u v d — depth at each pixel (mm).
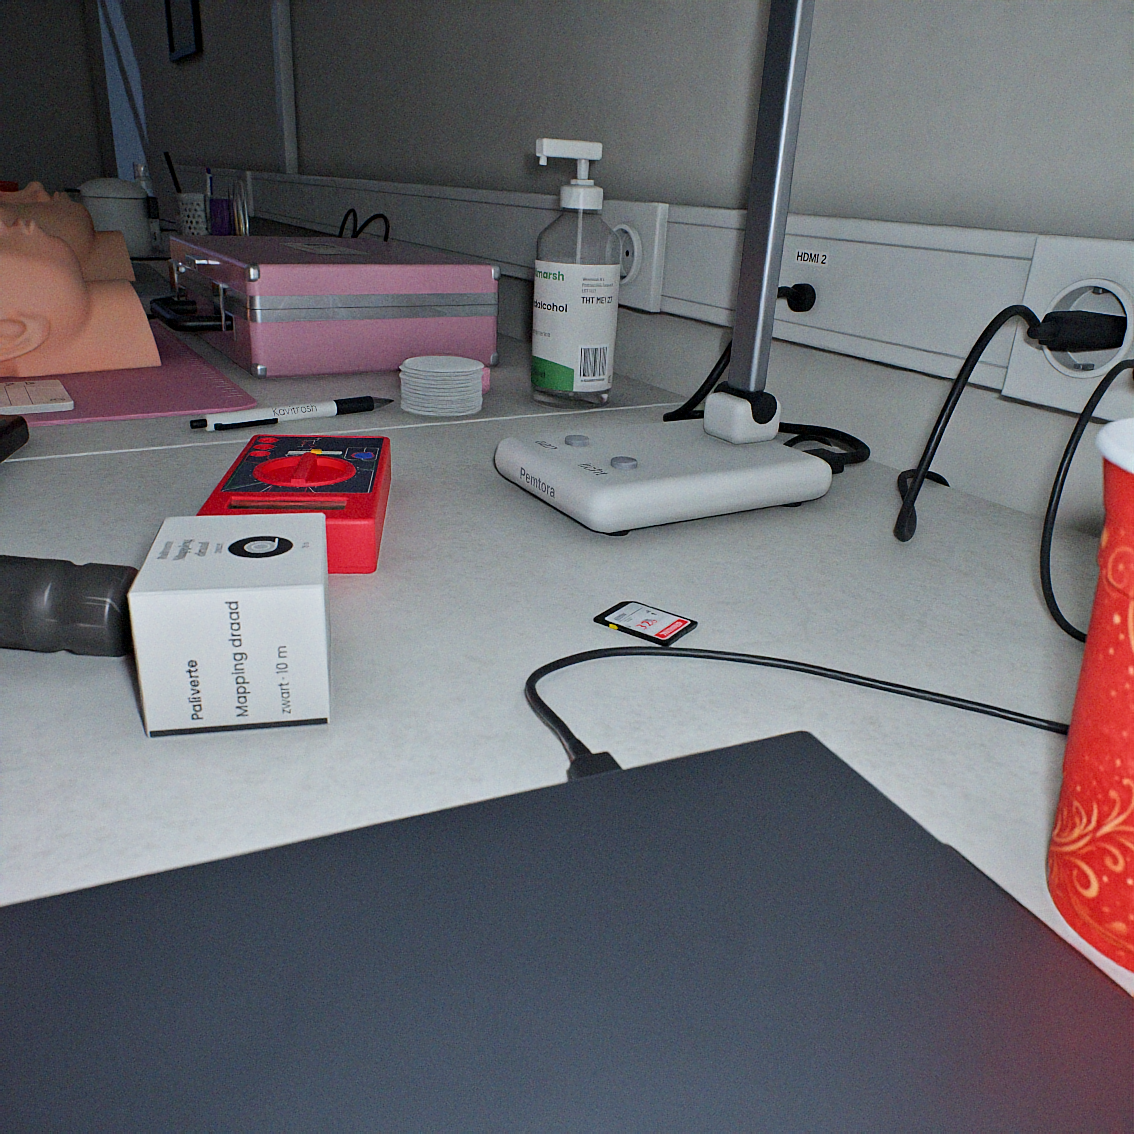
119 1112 136
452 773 257
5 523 413
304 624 261
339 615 345
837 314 593
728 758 228
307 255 778
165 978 158
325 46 1422
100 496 452
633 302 762
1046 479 529
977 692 315
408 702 291
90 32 3633
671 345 804
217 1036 148
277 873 183
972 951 174
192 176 2218
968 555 438
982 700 311
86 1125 134
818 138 633
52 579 294
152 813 235
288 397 666
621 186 832
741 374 500
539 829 200
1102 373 442
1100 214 482
